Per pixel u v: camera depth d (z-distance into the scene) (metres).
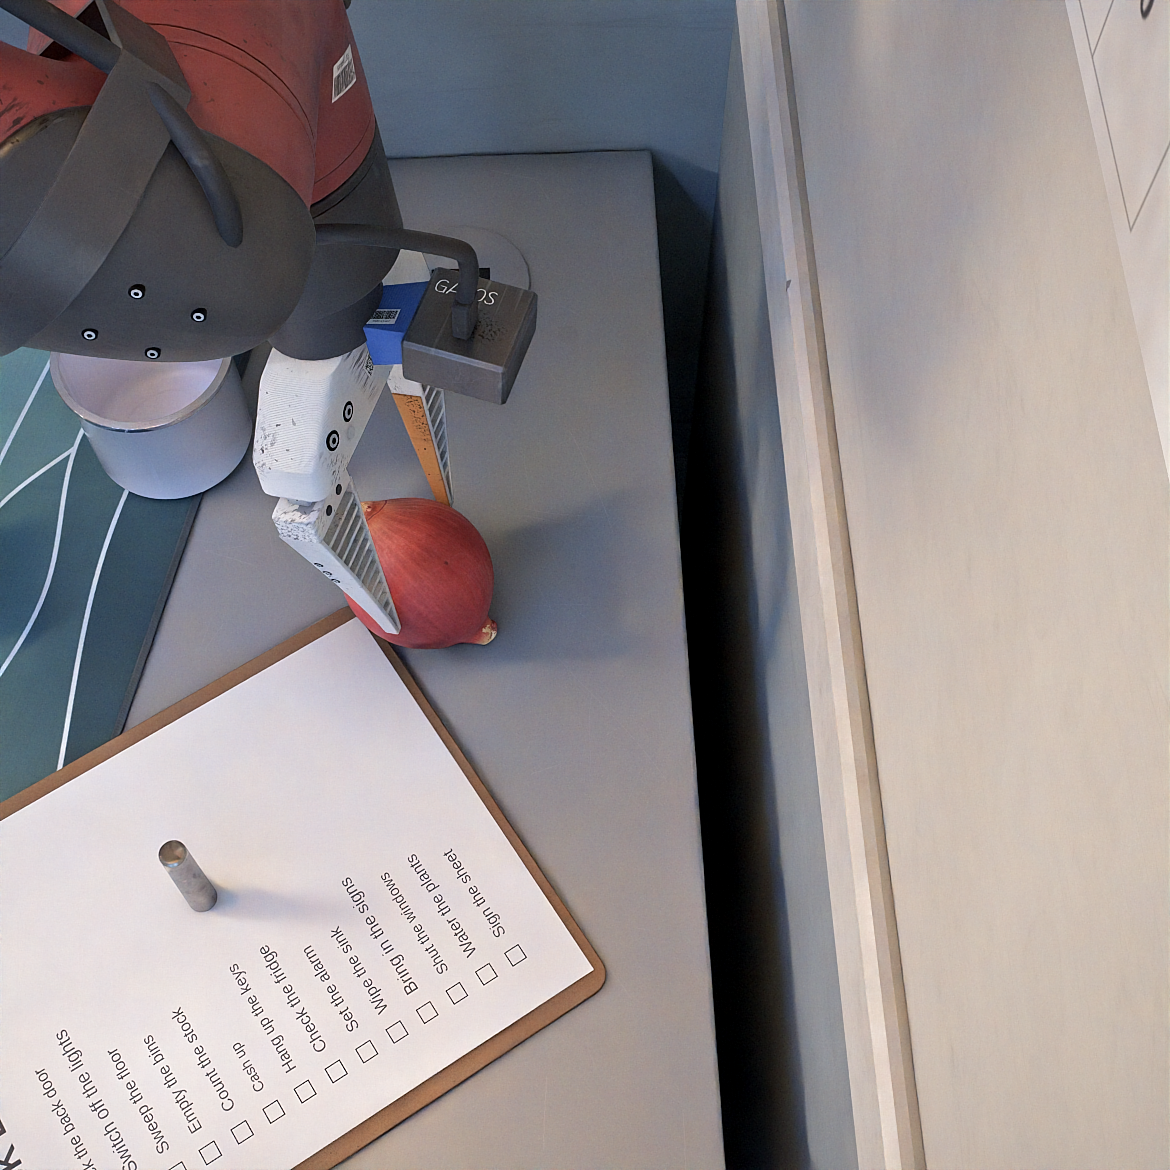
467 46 0.924
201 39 0.473
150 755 0.829
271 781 0.824
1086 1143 0.357
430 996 0.779
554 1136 0.758
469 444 0.912
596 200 0.983
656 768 0.833
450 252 0.618
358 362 0.687
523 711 0.846
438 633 0.820
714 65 0.944
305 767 0.827
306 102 0.502
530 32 0.917
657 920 0.800
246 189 0.461
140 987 0.780
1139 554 0.311
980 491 0.425
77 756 0.833
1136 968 0.321
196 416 0.838
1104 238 0.324
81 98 0.433
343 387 0.678
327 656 0.852
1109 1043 0.339
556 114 0.974
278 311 0.485
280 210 0.471
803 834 0.762
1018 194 0.381
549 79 0.949
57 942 0.789
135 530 0.887
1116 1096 0.336
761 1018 0.958
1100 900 0.341
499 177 0.990
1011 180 0.387
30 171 0.421
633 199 0.983
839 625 0.596
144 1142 0.751
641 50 0.932
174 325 0.468
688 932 0.798
